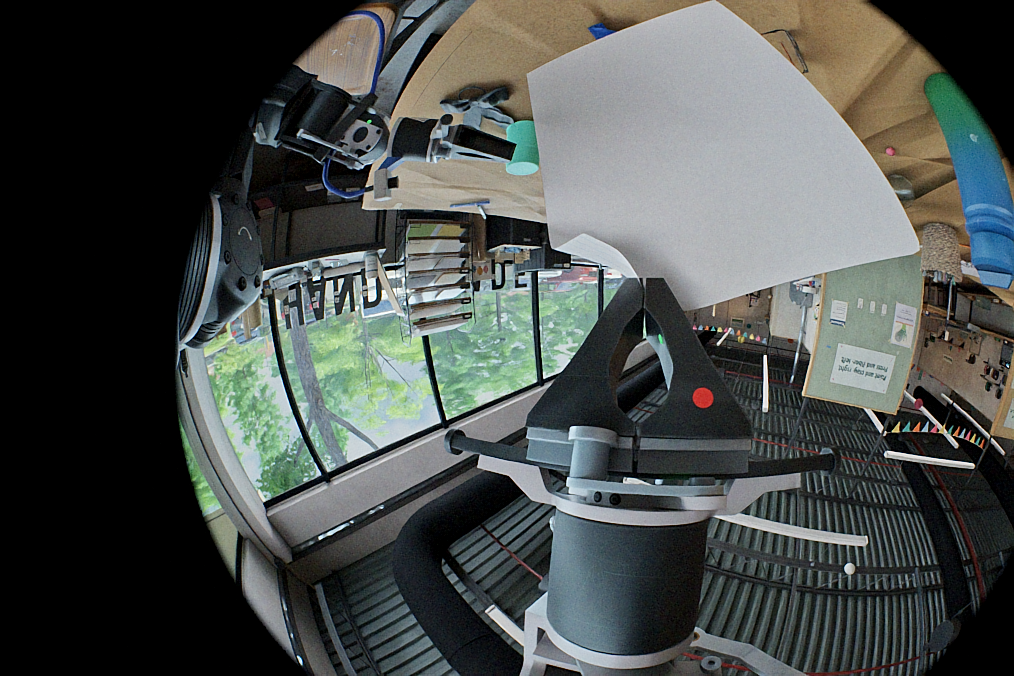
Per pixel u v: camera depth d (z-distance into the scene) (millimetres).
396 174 350
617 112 124
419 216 1618
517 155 333
